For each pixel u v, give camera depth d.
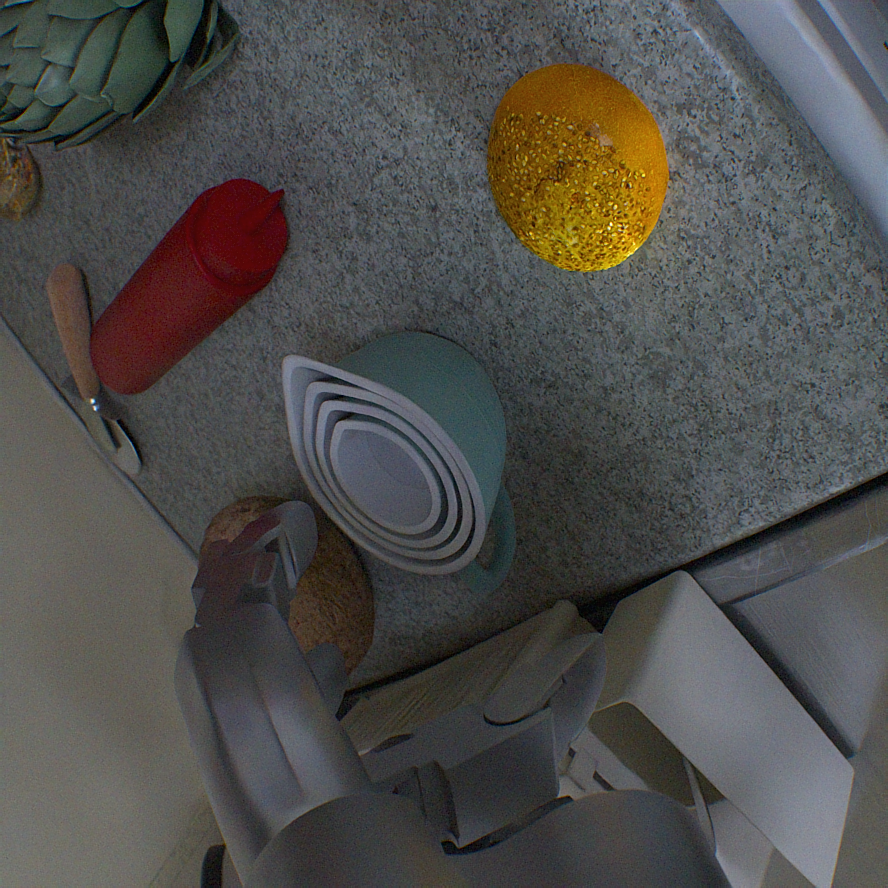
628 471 0.423
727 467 0.390
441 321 0.429
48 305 0.624
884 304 0.304
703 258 0.336
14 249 0.606
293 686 0.222
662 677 0.401
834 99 0.316
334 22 0.355
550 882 0.162
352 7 0.346
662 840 0.165
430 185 0.384
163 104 0.436
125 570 0.697
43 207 0.552
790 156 0.292
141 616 0.693
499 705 0.244
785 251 0.314
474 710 0.244
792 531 0.392
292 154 0.413
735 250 0.326
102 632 0.668
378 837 0.177
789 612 0.427
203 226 0.403
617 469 0.426
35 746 0.603
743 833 0.470
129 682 0.668
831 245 0.301
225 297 0.422
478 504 0.379
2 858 0.553
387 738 0.495
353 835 0.177
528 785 0.236
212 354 0.544
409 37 0.343
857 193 0.335
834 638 0.420
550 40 0.313
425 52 0.343
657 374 0.381
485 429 0.387
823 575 0.401
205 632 0.242
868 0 0.397
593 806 0.176
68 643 0.648
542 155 0.305
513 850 0.175
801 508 0.382
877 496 0.352
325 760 0.207
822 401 0.342
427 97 0.357
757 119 0.290
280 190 0.392
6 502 0.651
